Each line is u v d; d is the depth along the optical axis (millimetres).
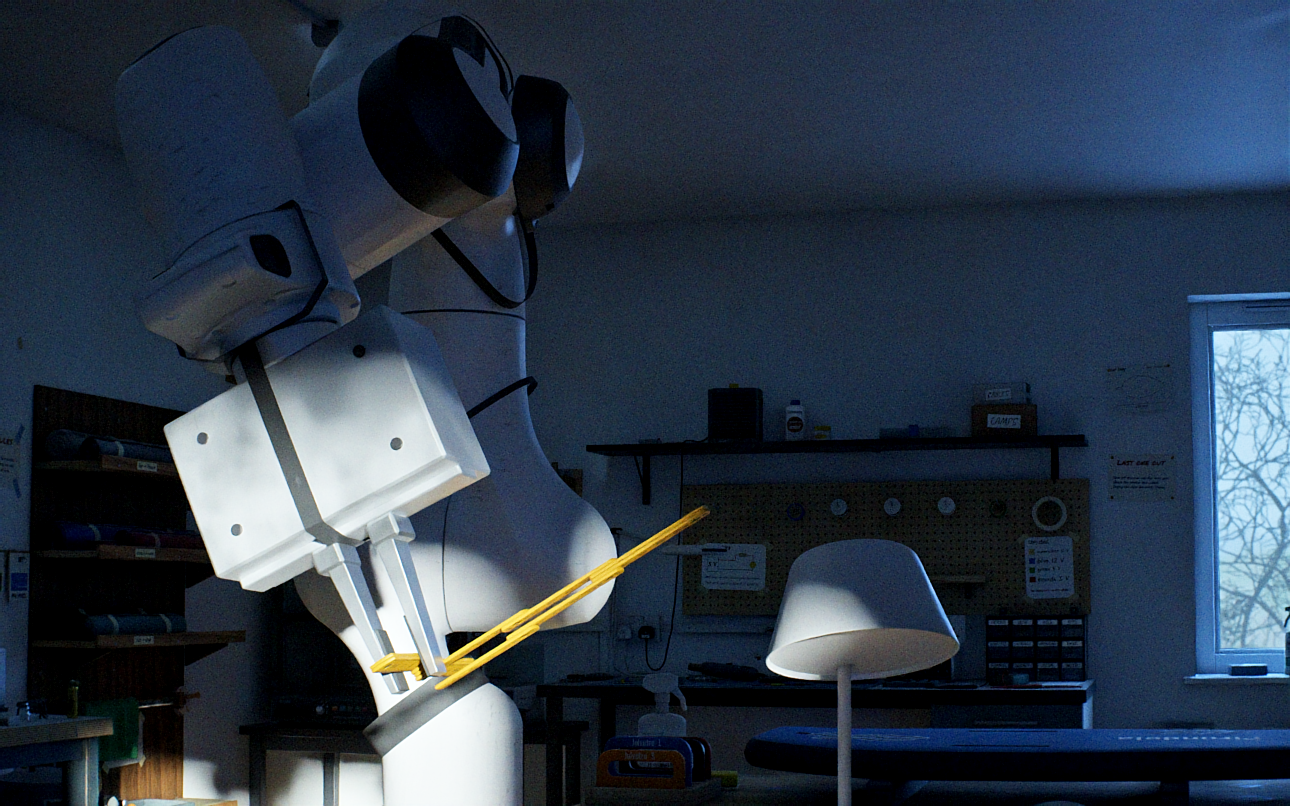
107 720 3884
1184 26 4015
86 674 4933
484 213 1427
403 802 1419
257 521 894
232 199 920
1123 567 5729
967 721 5191
